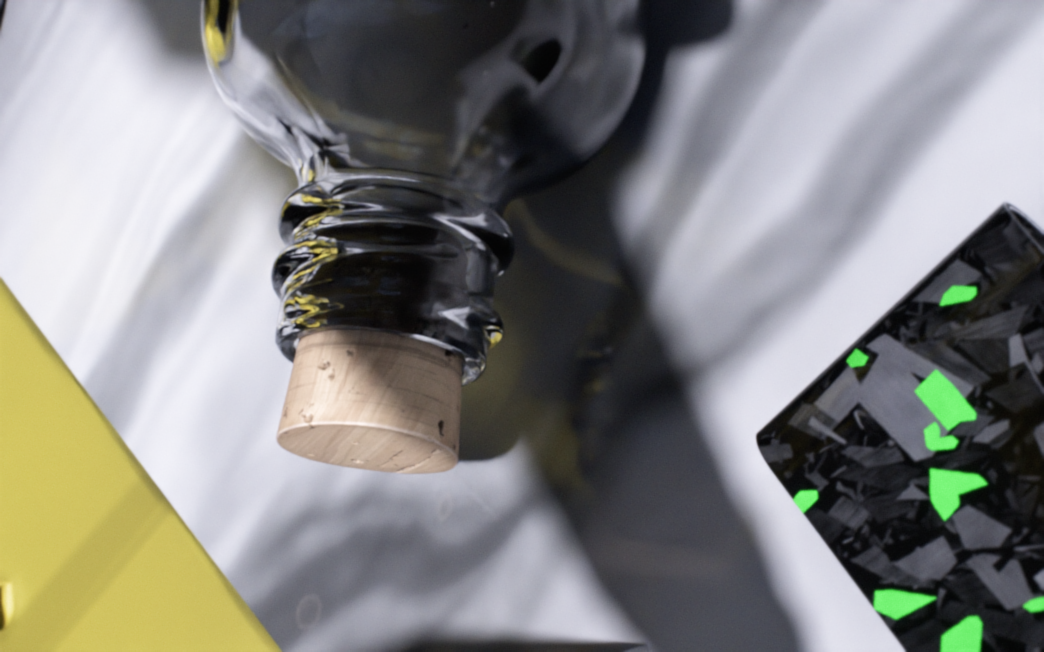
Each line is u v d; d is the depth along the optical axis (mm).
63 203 241
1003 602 126
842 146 155
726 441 153
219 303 210
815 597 143
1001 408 129
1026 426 127
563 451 166
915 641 130
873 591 132
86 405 57
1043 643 124
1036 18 146
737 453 152
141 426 212
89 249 233
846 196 153
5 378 55
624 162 172
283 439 153
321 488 187
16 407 55
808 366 150
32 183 248
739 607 147
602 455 162
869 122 154
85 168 240
